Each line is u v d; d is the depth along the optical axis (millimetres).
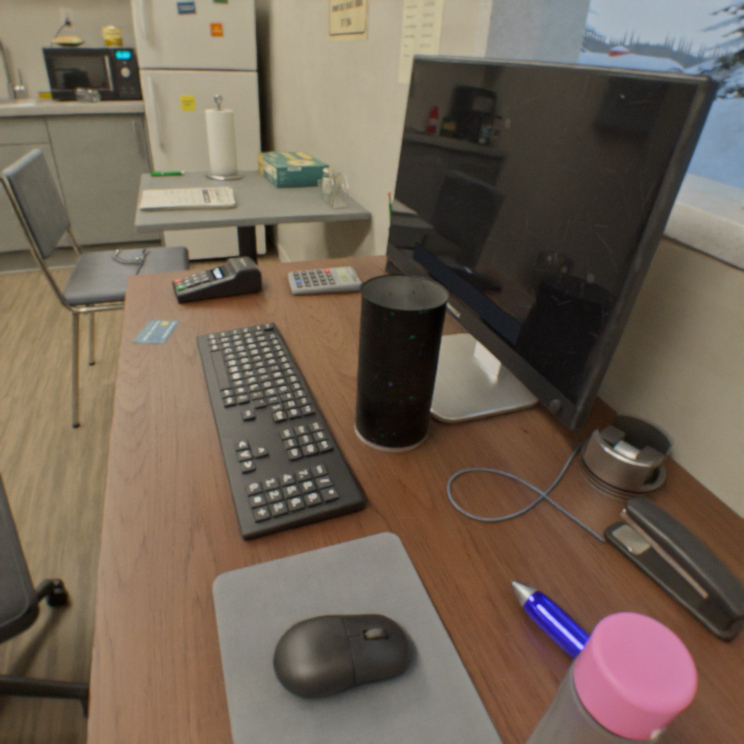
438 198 731
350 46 1566
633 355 710
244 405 678
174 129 2640
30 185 1422
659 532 473
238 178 1883
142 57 2415
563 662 417
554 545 523
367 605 451
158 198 1547
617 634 228
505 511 561
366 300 549
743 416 566
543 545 523
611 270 450
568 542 528
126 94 2678
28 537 1343
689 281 608
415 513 552
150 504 540
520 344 584
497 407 710
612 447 597
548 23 919
